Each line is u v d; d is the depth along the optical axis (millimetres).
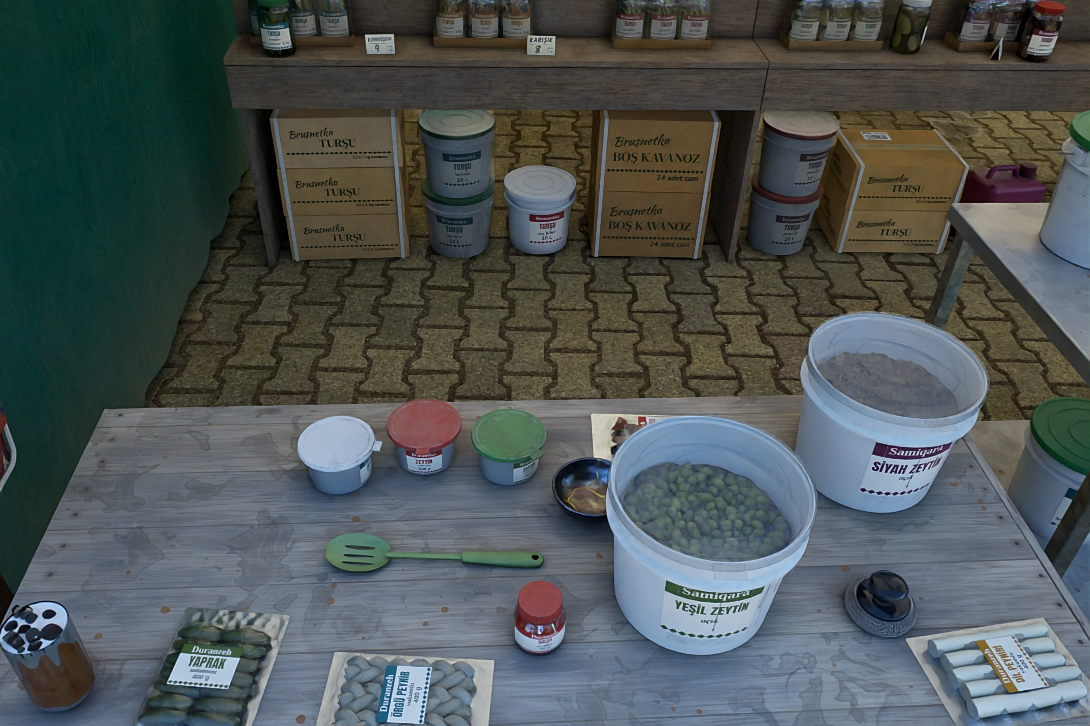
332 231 3120
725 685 1216
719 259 3272
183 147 2845
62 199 2020
